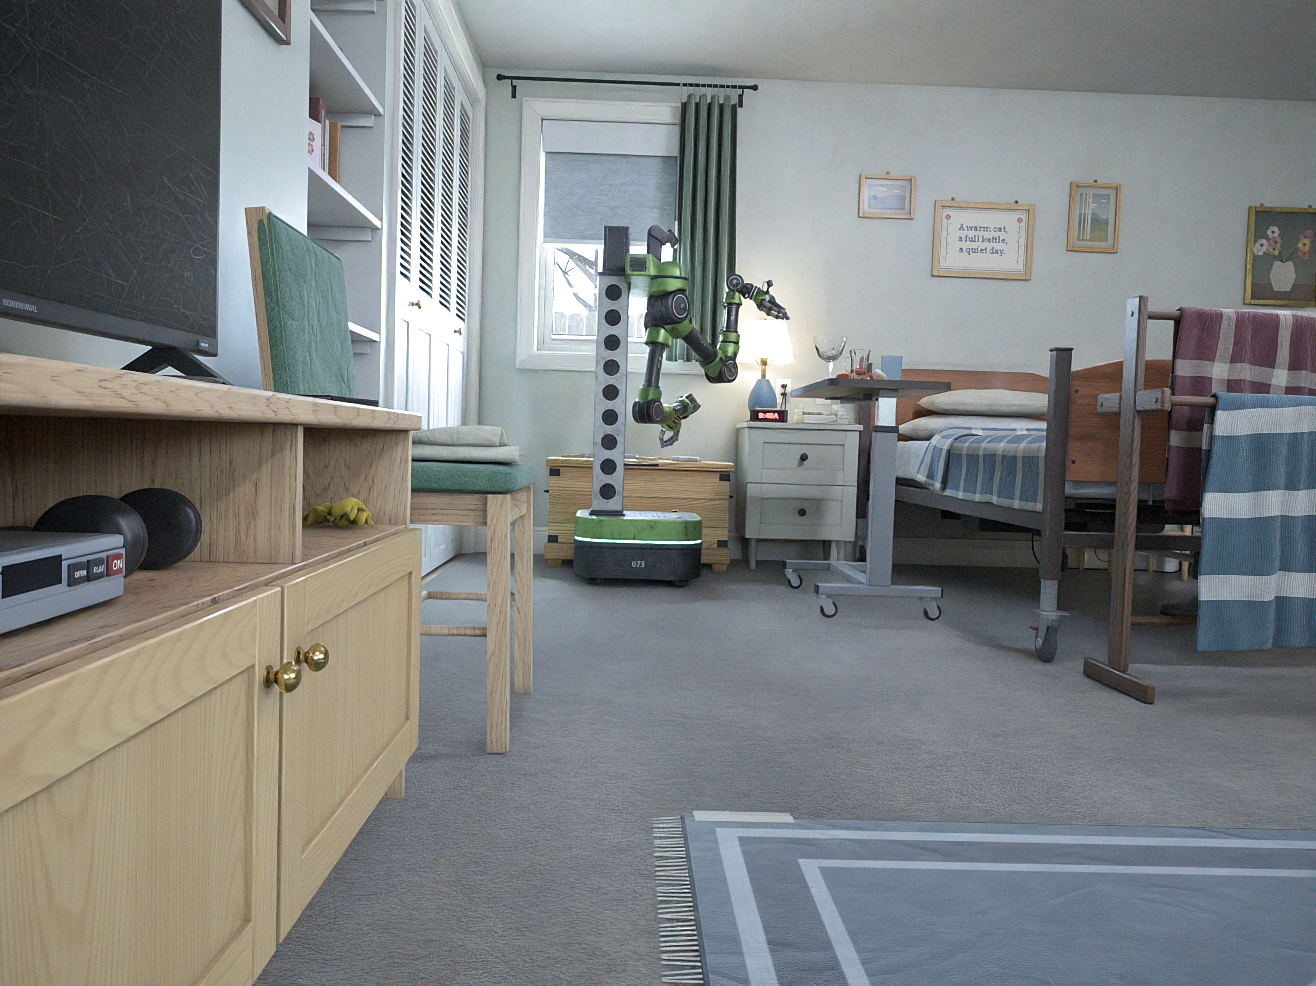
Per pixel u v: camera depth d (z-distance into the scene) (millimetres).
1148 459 2523
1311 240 4676
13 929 498
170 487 952
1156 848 1338
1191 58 4203
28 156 816
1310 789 1619
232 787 776
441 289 4602
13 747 482
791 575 3738
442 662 2336
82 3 883
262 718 817
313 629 968
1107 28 3936
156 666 628
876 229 4635
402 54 2952
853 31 4039
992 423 4126
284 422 880
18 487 949
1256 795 1581
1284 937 1097
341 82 2560
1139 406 2202
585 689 2123
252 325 1880
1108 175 4647
